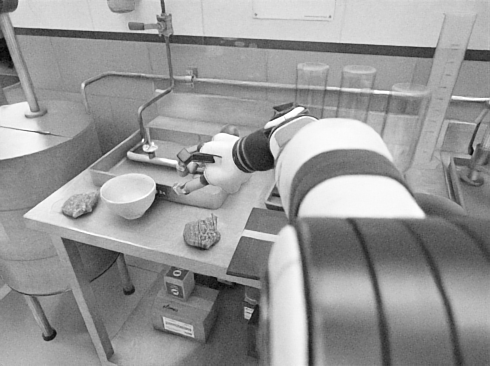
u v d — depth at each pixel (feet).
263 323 0.408
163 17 3.790
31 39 4.917
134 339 4.539
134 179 3.040
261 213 2.873
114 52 4.580
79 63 4.856
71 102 4.781
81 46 4.702
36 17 4.701
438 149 3.717
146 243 2.672
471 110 3.538
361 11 3.414
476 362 0.316
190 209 3.004
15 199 3.794
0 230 4.002
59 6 4.499
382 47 3.514
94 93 5.041
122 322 5.449
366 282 0.355
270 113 4.149
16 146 3.733
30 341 5.228
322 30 3.618
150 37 4.301
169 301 4.519
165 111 4.634
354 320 0.335
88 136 4.174
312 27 3.635
